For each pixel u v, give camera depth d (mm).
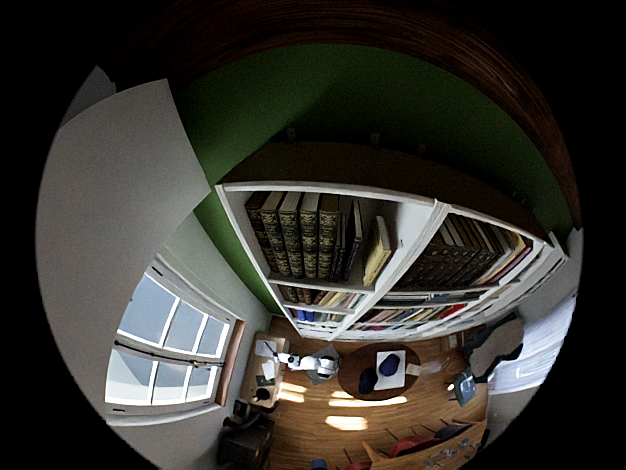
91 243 87
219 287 1005
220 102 311
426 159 335
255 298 1652
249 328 1486
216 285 970
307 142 384
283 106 329
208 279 884
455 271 361
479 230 318
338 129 363
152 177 226
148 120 160
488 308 832
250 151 446
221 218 722
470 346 1112
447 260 328
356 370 1120
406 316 725
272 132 393
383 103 278
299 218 318
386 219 435
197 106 309
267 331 2033
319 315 1034
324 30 119
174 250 603
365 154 312
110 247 136
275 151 337
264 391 1108
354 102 296
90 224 84
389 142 358
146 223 228
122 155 131
